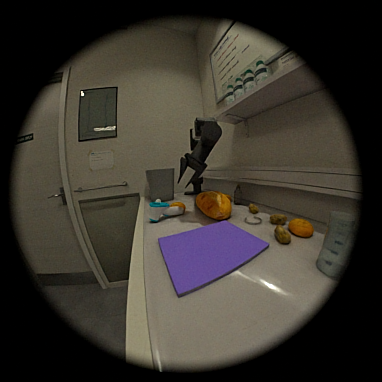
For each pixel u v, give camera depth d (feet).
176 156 2.982
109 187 2.342
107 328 1.639
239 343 0.226
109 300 2.418
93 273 2.796
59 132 1.792
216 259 0.658
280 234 0.727
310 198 0.969
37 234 2.004
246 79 1.139
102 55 1.704
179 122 2.837
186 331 0.293
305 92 0.728
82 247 2.408
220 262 0.628
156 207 1.283
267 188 1.558
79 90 1.769
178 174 3.087
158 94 2.494
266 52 0.921
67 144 1.961
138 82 2.246
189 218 1.412
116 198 2.623
